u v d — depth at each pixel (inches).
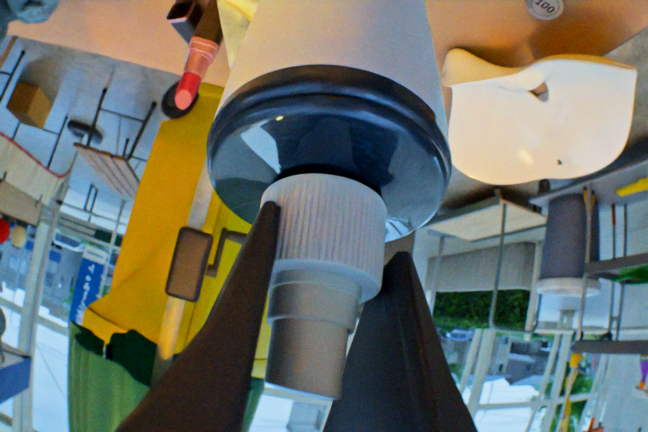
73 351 25.70
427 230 139.70
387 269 3.34
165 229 63.28
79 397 24.48
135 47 12.08
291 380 2.49
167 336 29.70
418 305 2.83
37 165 90.04
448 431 2.06
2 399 70.54
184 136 68.83
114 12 10.24
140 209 66.69
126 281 61.66
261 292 2.33
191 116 69.96
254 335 2.10
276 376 2.55
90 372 21.37
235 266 2.41
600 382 52.81
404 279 3.03
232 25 7.78
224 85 13.64
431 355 2.50
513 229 99.86
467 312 152.37
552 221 69.13
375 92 2.82
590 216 57.96
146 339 35.95
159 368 28.85
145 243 63.77
